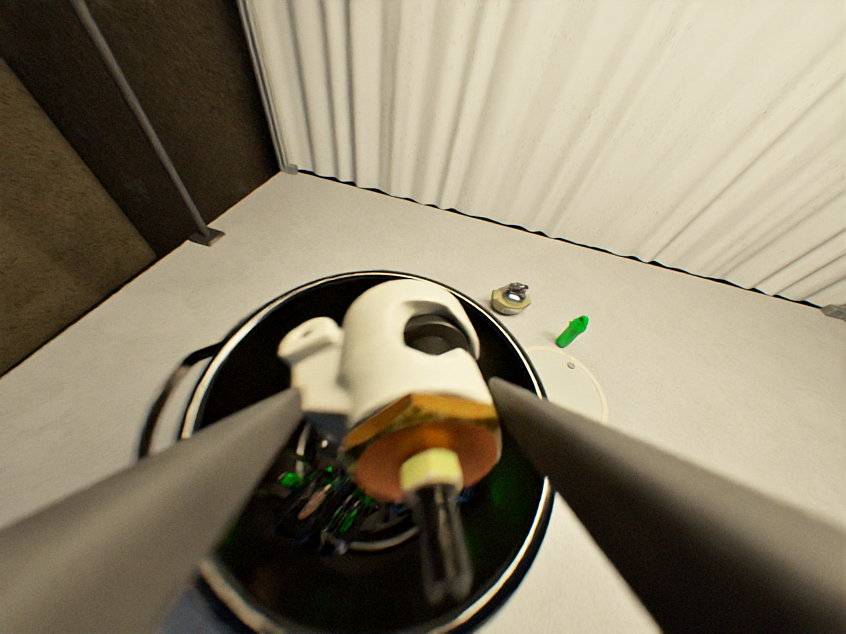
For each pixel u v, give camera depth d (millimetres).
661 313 768
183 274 661
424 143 836
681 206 784
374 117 833
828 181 654
